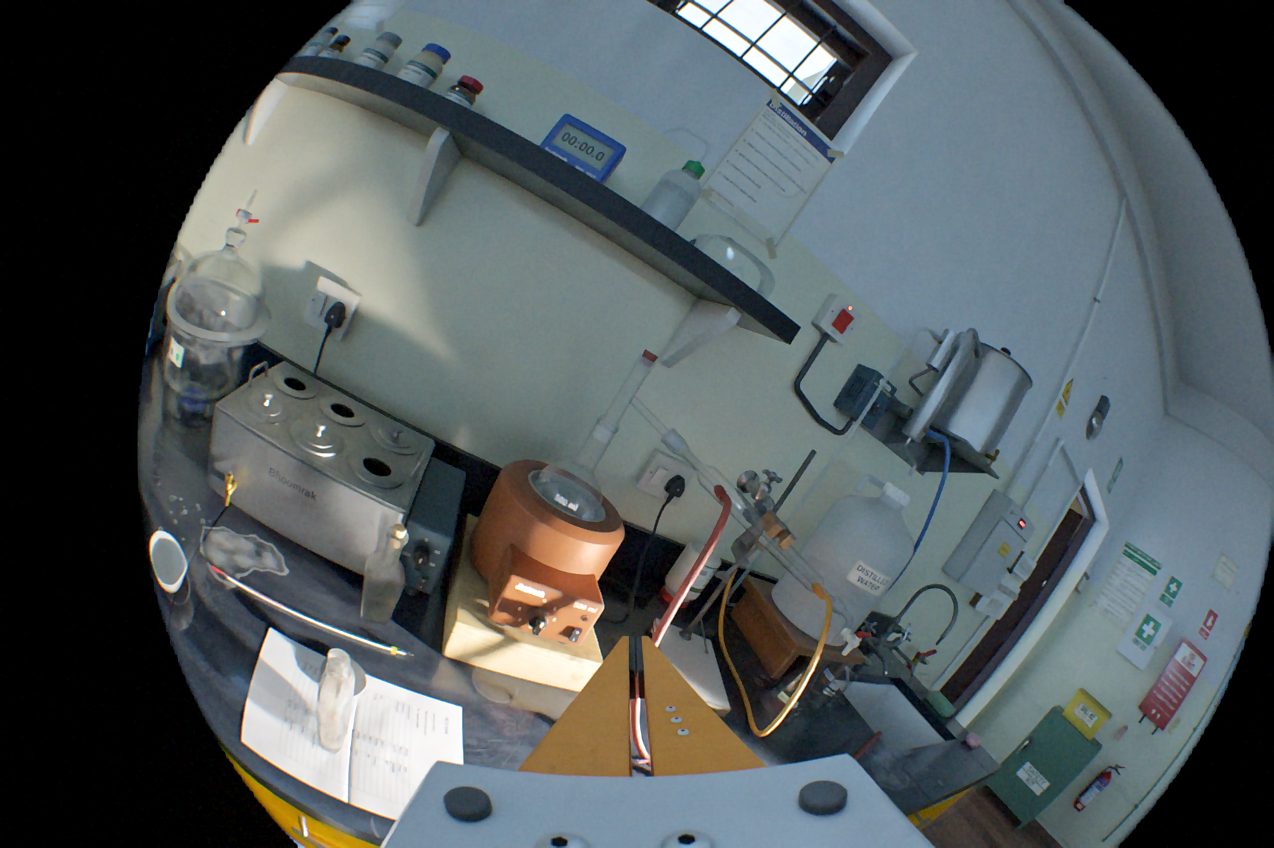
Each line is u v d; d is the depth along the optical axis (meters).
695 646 0.845
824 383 1.075
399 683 0.404
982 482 1.491
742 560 0.714
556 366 0.842
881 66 0.897
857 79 0.897
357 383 0.700
